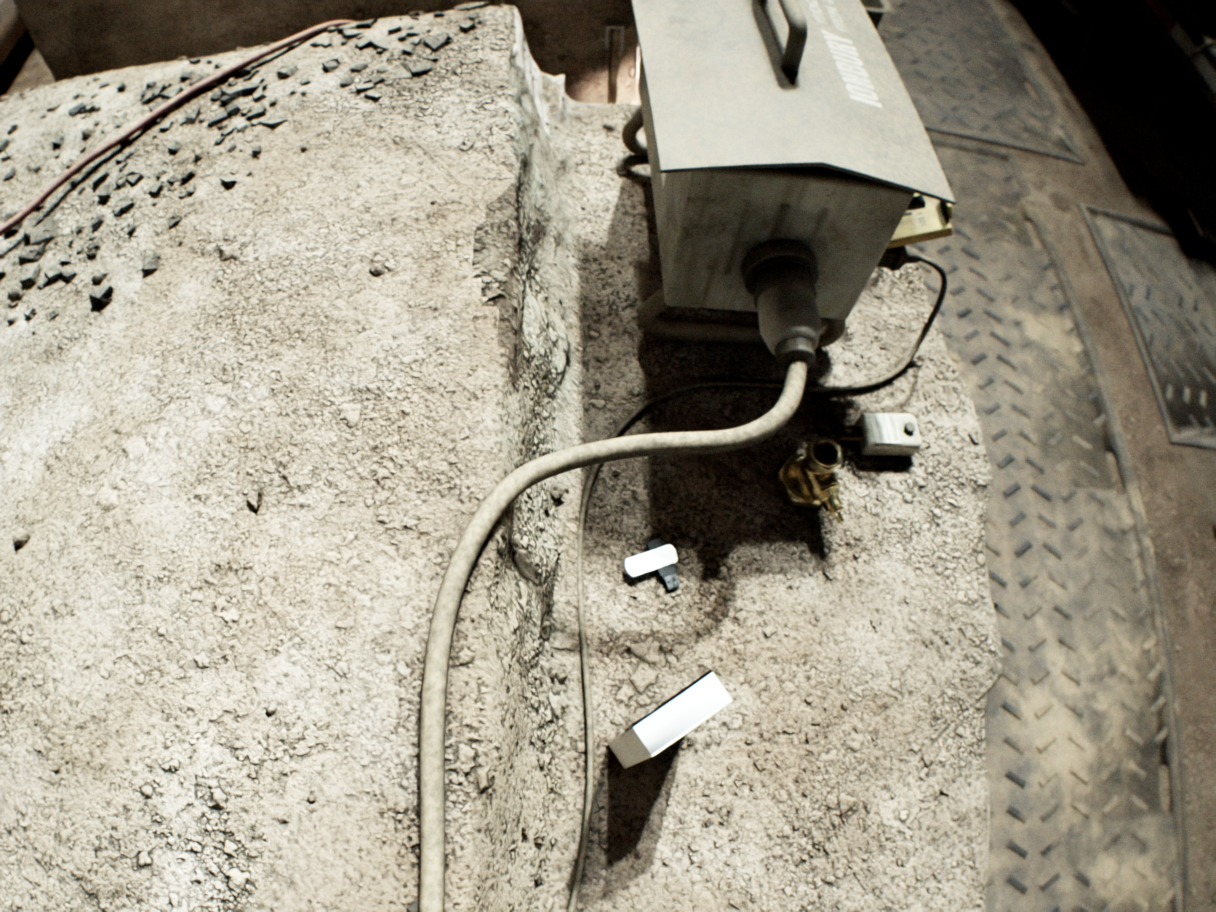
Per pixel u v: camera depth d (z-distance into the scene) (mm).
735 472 686
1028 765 1256
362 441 570
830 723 599
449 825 484
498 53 701
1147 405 1436
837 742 593
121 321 682
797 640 627
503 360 571
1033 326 1558
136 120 787
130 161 761
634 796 611
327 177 674
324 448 574
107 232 736
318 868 483
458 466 550
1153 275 1538
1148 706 1224
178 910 492
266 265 644
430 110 684
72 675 550
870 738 588
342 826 489
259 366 603
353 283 616
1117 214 1620
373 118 693
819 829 572
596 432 721
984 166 1744
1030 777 1247
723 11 527
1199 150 1657
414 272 610
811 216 512
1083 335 1524
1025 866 1193
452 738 500
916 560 628
